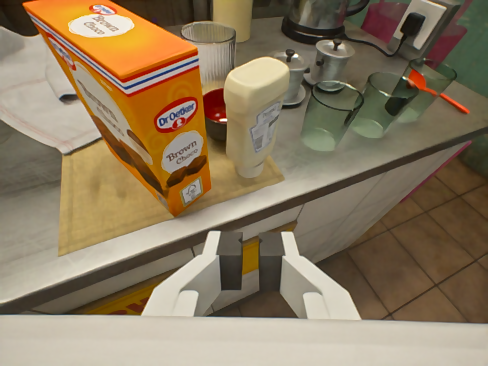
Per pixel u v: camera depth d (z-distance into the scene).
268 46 0.593
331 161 0.352
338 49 0.449
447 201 1.397
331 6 0.562
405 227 1.264
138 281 0.353
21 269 0.232
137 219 0.272
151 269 0.339
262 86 0.205
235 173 0.324
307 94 0.464
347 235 0.825
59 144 0.332
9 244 0.246
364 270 1.103
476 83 1.445
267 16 1.763
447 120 0.439
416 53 0.570
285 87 0.233
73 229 0.259
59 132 0.349
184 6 1.940
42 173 0.305
